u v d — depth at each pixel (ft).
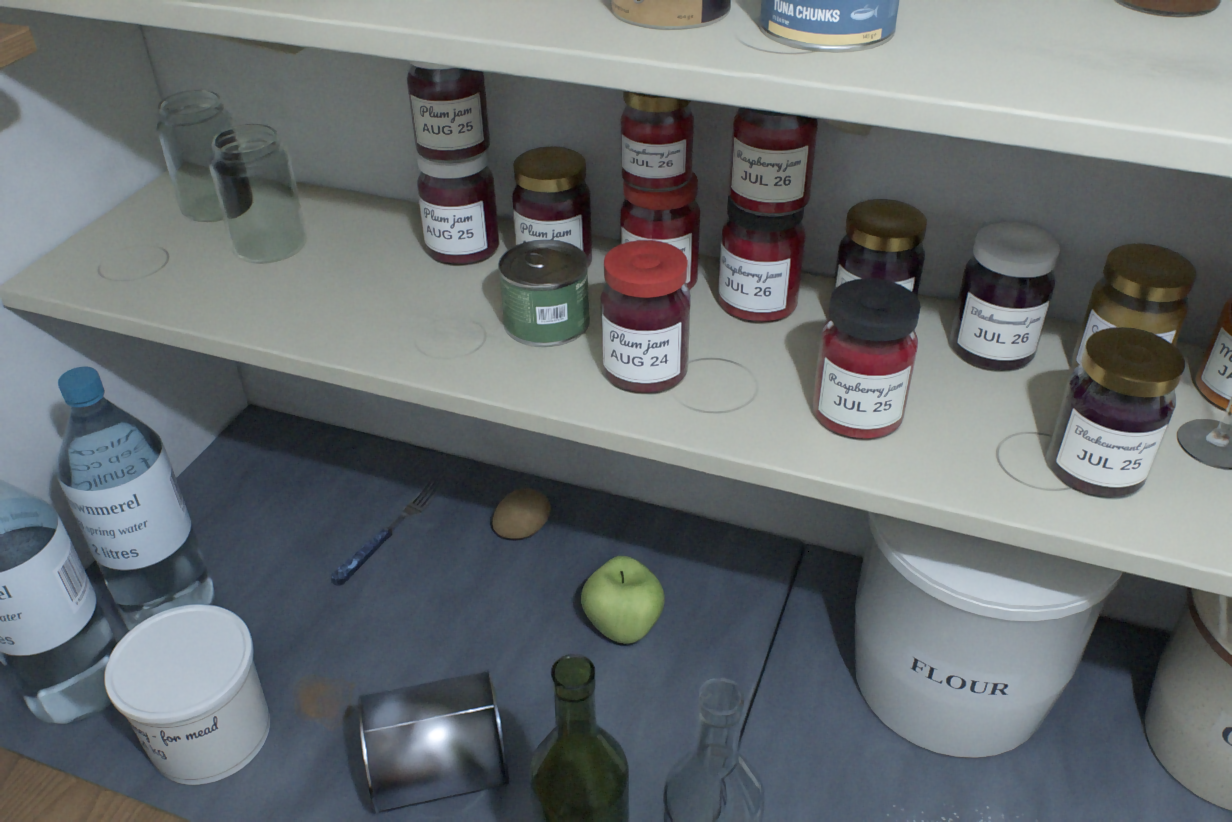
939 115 2.039
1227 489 2.634
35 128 3.434
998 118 2.004
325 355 3.103
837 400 2.726
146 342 4.123
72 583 3.282
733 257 3.080
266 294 3.350
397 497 4.319
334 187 3.895
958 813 3.243
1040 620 2.885
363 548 4.063
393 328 3.201
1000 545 2.974
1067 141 1.985
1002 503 2.609
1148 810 3.239
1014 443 2.774
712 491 4.147
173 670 3.222
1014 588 2.885
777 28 2.231
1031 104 2.002
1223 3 2.404
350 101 3.644
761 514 4.129
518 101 3.421
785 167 2.859
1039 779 3.325
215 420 4.620
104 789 3.157
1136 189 2.911
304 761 3.409
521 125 3.470
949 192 3.102
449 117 3.124
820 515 4.027
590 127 3.387
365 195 3.826
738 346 3.110
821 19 2.165
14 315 3.517
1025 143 2.014
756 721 3.501
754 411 2.886
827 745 3.430
